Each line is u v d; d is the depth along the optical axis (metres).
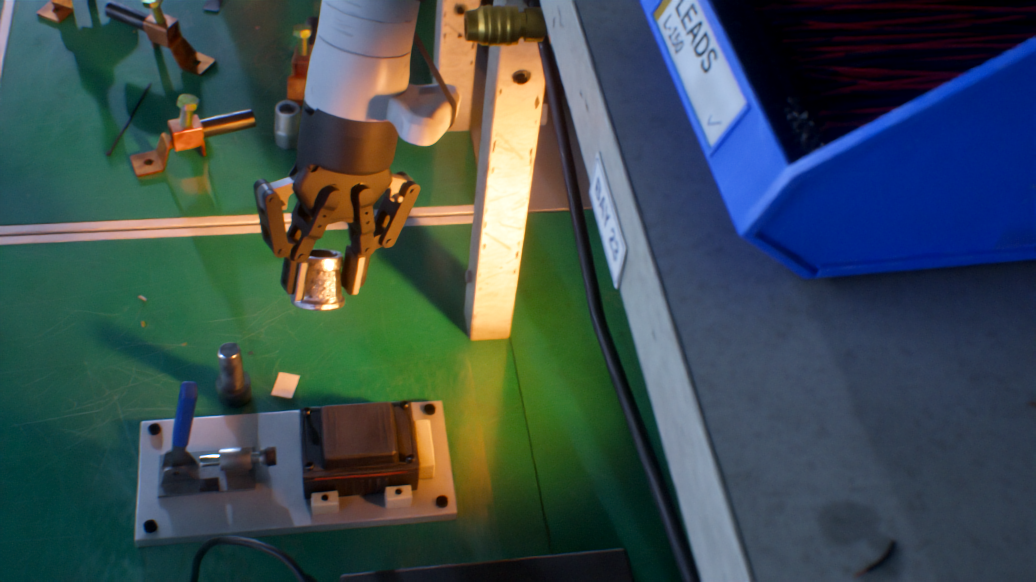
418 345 1.158
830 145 0.491
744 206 0.517
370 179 0.955
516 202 1.034
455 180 1.312
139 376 1.106
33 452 1.044
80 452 1.048
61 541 0.991
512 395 1.129
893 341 0.533
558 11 0.714
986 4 0.615
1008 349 0.535
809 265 0.546
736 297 0.542
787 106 0.557
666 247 0.558
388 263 1.224
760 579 0.449
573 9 0.674
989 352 0.533
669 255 0.555
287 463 1.045
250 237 1.230
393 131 0.916
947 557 0.463
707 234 0.566
